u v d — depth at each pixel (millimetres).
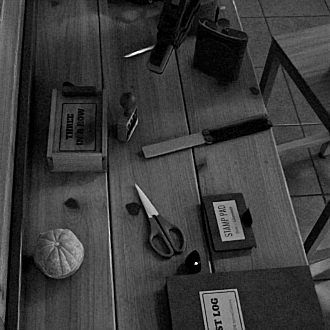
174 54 1108
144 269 836
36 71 1085
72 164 924
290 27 2427
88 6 1199
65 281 826
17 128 953
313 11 2492
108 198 914
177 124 1001
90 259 847
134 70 1082
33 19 1103
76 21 1171
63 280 827
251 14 2480
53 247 791
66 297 811
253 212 891
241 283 799
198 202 904
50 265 785
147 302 805
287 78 2243
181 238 866
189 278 805
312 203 1893
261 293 789
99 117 960
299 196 1912
